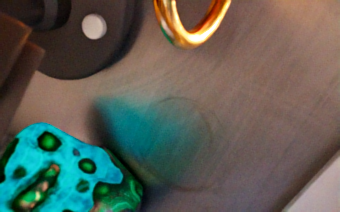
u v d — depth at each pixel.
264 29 0.323
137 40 0.363
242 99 0.341
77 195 0.349
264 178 0.348
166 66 0.358
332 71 0.312
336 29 0.305
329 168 0.314
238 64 0.336
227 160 0.357
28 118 0.423
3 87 0.050
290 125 0.332
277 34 0.321
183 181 0.376
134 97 0.375
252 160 0.349
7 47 0.053
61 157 0.361
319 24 0.308
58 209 0.336
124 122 0.384
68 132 0.409
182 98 0.359
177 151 0.371
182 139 0.367
